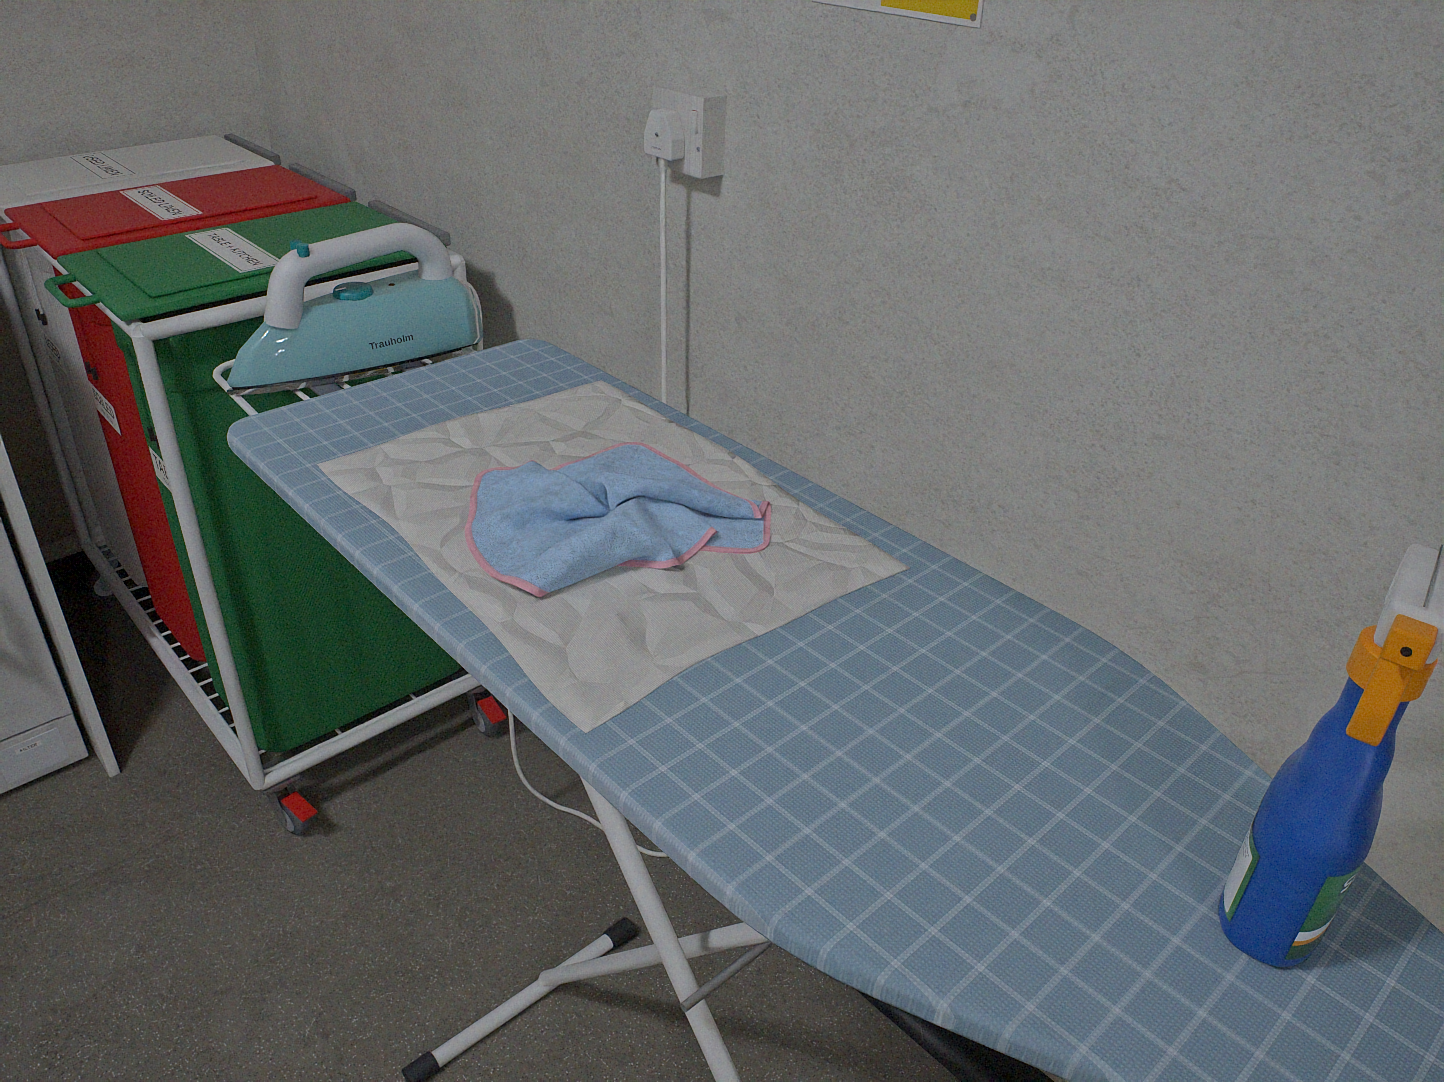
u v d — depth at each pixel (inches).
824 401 48.02
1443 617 16.34
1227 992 20.63
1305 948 20.65
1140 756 26.22
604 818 38.45
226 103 80.33
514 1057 55.92
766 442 51.91
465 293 46.47
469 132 61.93
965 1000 20.34
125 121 76.08
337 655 65.90
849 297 44.82
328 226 59.99
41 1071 53.60
